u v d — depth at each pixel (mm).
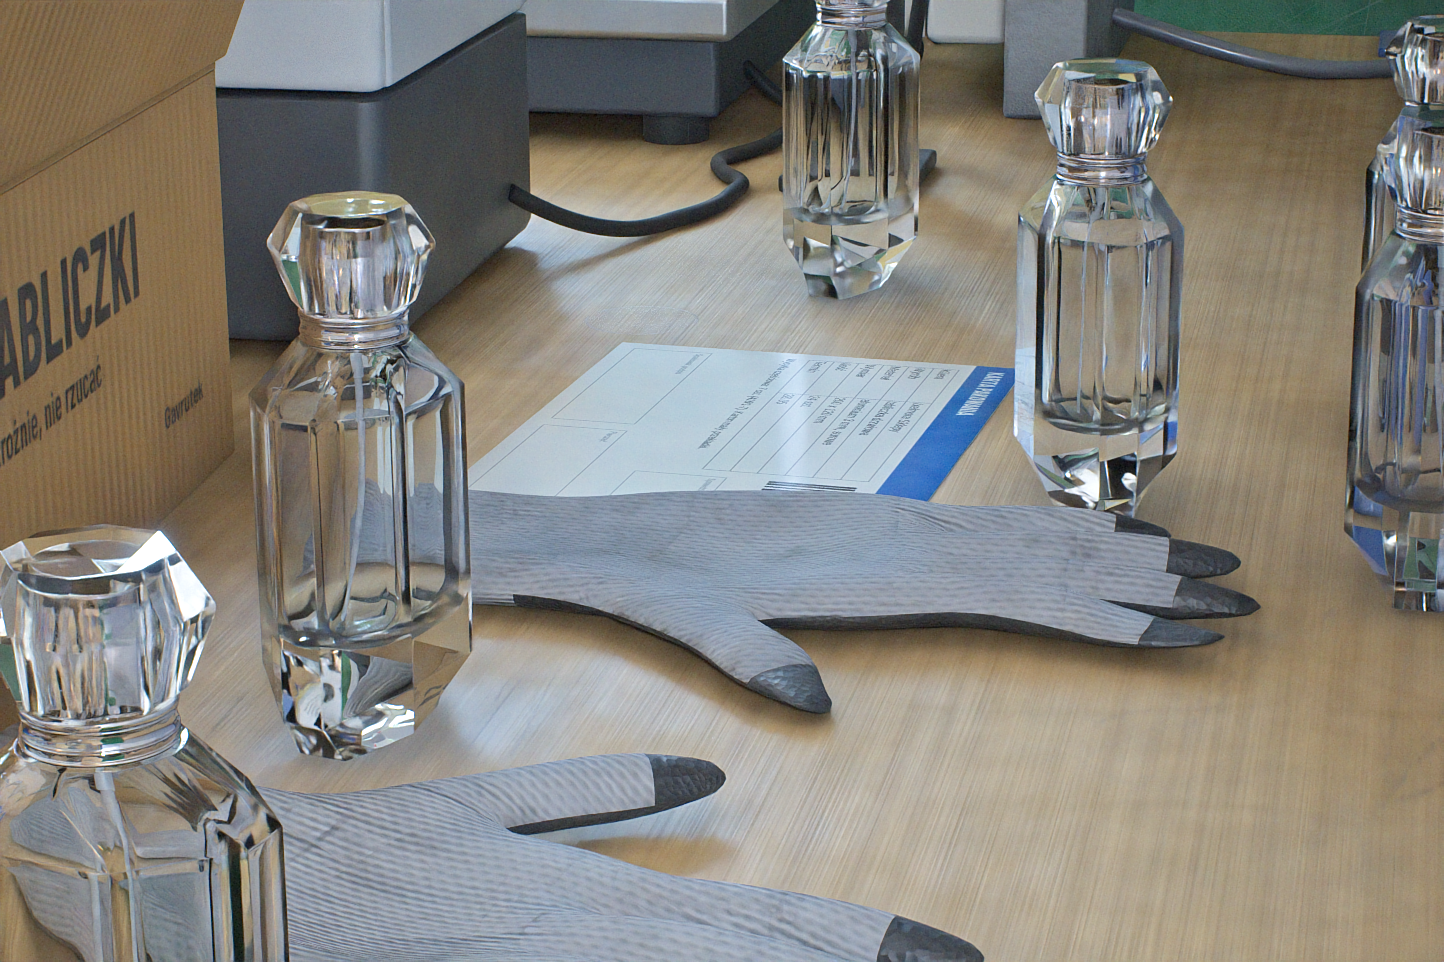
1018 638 891
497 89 1280
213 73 1026
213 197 1031
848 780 796
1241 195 1423
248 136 1150
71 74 864
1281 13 1989
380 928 707
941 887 736
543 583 904
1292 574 940
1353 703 843
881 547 925
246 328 1172
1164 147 1523
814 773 801
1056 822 771
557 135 1560
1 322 856
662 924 680
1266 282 1273
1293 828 766
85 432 924
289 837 741
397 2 1148
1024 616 877
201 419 1028
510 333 1207
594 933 684
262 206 1157
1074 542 922
